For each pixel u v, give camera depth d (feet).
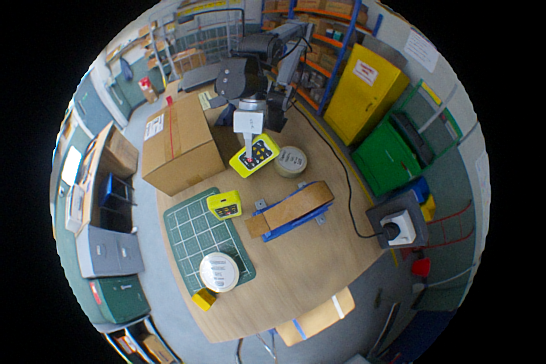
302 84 5.897
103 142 2.037
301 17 2.700
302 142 1.614
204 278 0.907
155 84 5.609
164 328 2.277
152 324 2.193
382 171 3.866
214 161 1.185
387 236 0.902
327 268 1.125
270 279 1.069
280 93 1.215
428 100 1.651
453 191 1.770
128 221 3.520
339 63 3.224
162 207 1.206
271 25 4.274
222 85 0.549
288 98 1.200
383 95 2.662
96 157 1.821
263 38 0.439
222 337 0.799
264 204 1.293
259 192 1.345
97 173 2.519
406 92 2.378
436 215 2.744
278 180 1.405
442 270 1.979
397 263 3.664
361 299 3.218
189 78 1.958
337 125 5.318
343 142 5.465
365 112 3.688
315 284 1.067
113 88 2.752
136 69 3.394
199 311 0.885
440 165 2.223
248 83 0.537
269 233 1.019
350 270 1.119
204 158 1.077
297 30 0.566
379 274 3.537
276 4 2.473
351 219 1.310
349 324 2.859
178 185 1.173
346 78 3.531
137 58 2.663
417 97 2.048
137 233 3.438
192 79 1.926
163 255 3.349
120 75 2.644
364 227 1.287
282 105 1.264
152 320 2.282
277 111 1.407
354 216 1.324
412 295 2.989
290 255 1.156
